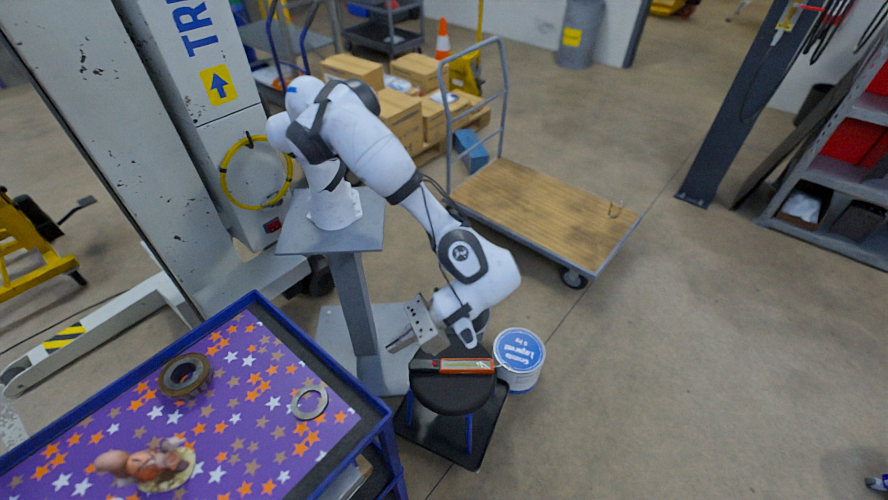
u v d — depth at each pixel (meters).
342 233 1.351
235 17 3.851
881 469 1.617
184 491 0.755
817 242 2.482
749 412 1.778
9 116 3.671
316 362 0.943
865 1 3.109
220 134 1.274
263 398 0.881
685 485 1.575
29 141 3.367
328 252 1.295
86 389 1.846
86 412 0.855
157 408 0.865
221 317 1.013
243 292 1.546
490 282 0.794
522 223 2.299
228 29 1.157
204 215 1.440
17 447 0.782
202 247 1.490
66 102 1.023
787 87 3.674
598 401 1.811
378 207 1.448
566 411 1.779
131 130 1.156
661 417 1.761
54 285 2.278
